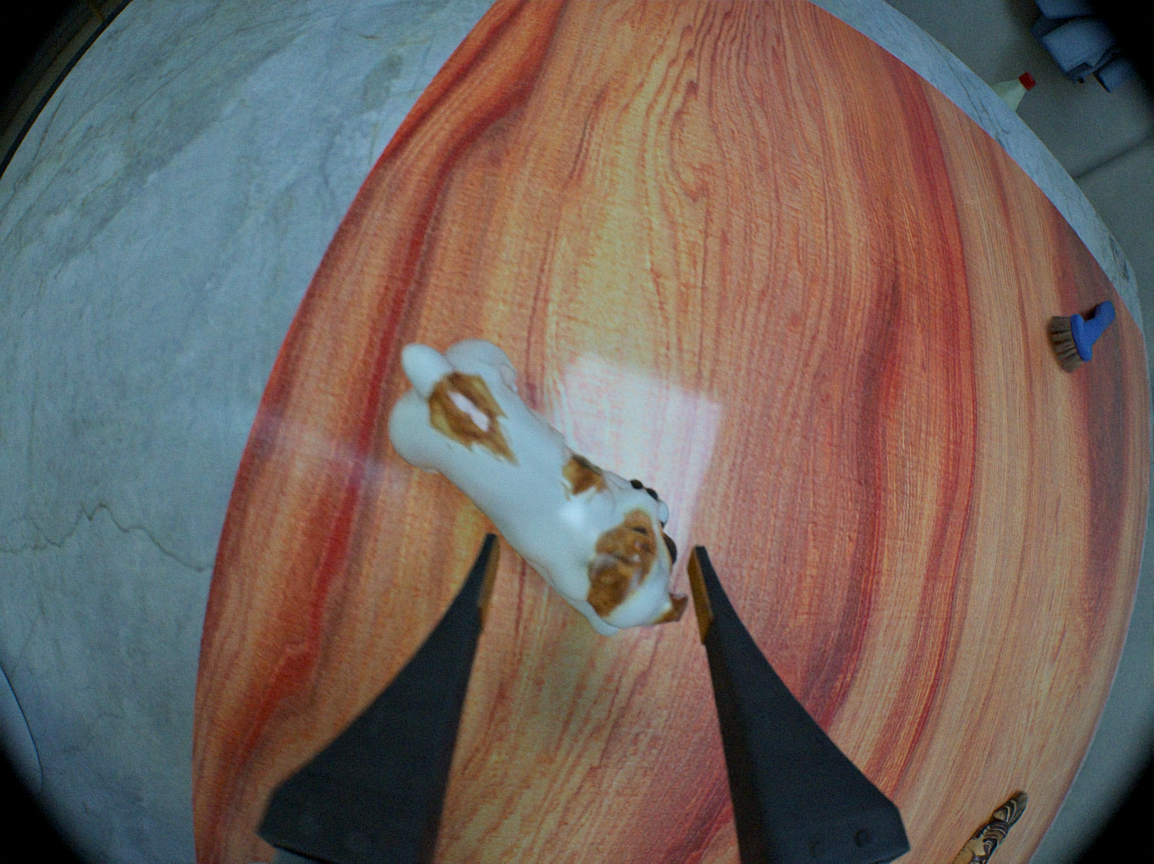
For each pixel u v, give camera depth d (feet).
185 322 0.591
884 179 0.849
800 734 0.306
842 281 0.785
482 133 0.698
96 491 0.530
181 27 0.617
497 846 0.578
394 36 0.700
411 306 0.652
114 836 0.409
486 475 0.448
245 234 0.621
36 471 0.497
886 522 0.749
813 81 0.854
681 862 0.621
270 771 0.531
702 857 0.628
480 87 0.708
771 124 0.805
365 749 0.277
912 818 0.710
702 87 0.787
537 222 0.696
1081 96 1.722
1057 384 0.921
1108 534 0.951
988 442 0.826
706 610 0.452
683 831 0.629
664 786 0.635
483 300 0.670
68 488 0.515
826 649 0.705
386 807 0.237
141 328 0.573
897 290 0.812
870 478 0.751
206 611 0.549
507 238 0.686
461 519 0.634
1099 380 1.002
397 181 0.666
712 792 0.646
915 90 0.946
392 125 0.681
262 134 0.639
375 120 0.677
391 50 0.696
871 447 0.758
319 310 0.628
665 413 0.697
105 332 0.556
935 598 0.759
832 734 0.693
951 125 0.959
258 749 0.533
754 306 0.743
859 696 0.709
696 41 0.806
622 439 0.682
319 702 0.566
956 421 0.809
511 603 0.632
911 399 0.788
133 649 0.512
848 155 0.836
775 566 0.703
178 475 0.568
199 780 0.497
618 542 0.484
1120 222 1.968
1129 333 1.143
